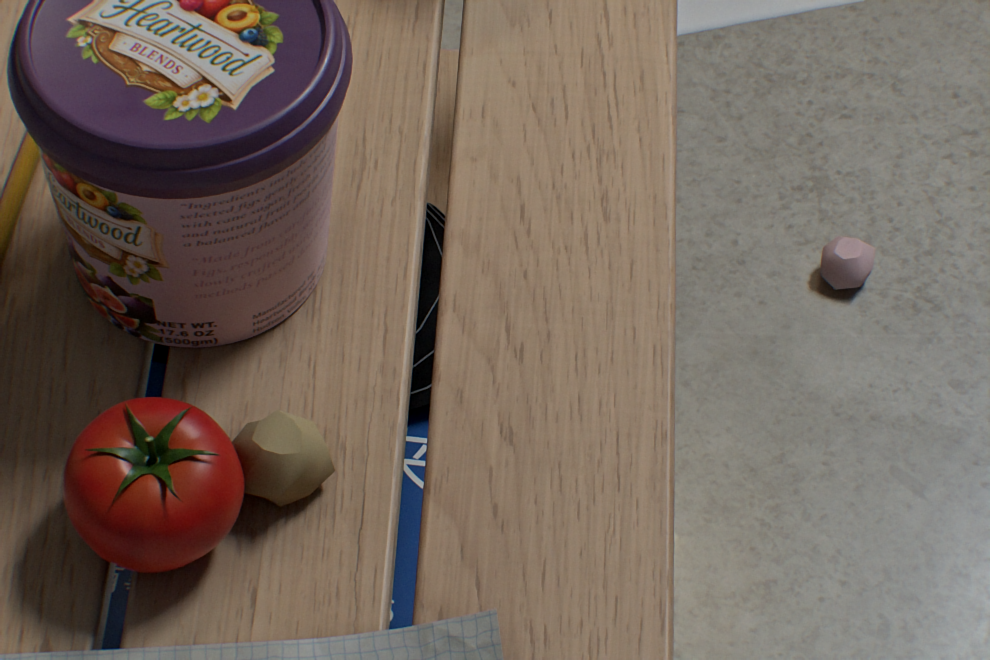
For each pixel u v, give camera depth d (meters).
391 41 0.956
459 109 0.935
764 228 1.492
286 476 0.804
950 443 1.398
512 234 0.897
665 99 0.942
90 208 0.802
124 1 0.809
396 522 0.822
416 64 0.949
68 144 0.776
